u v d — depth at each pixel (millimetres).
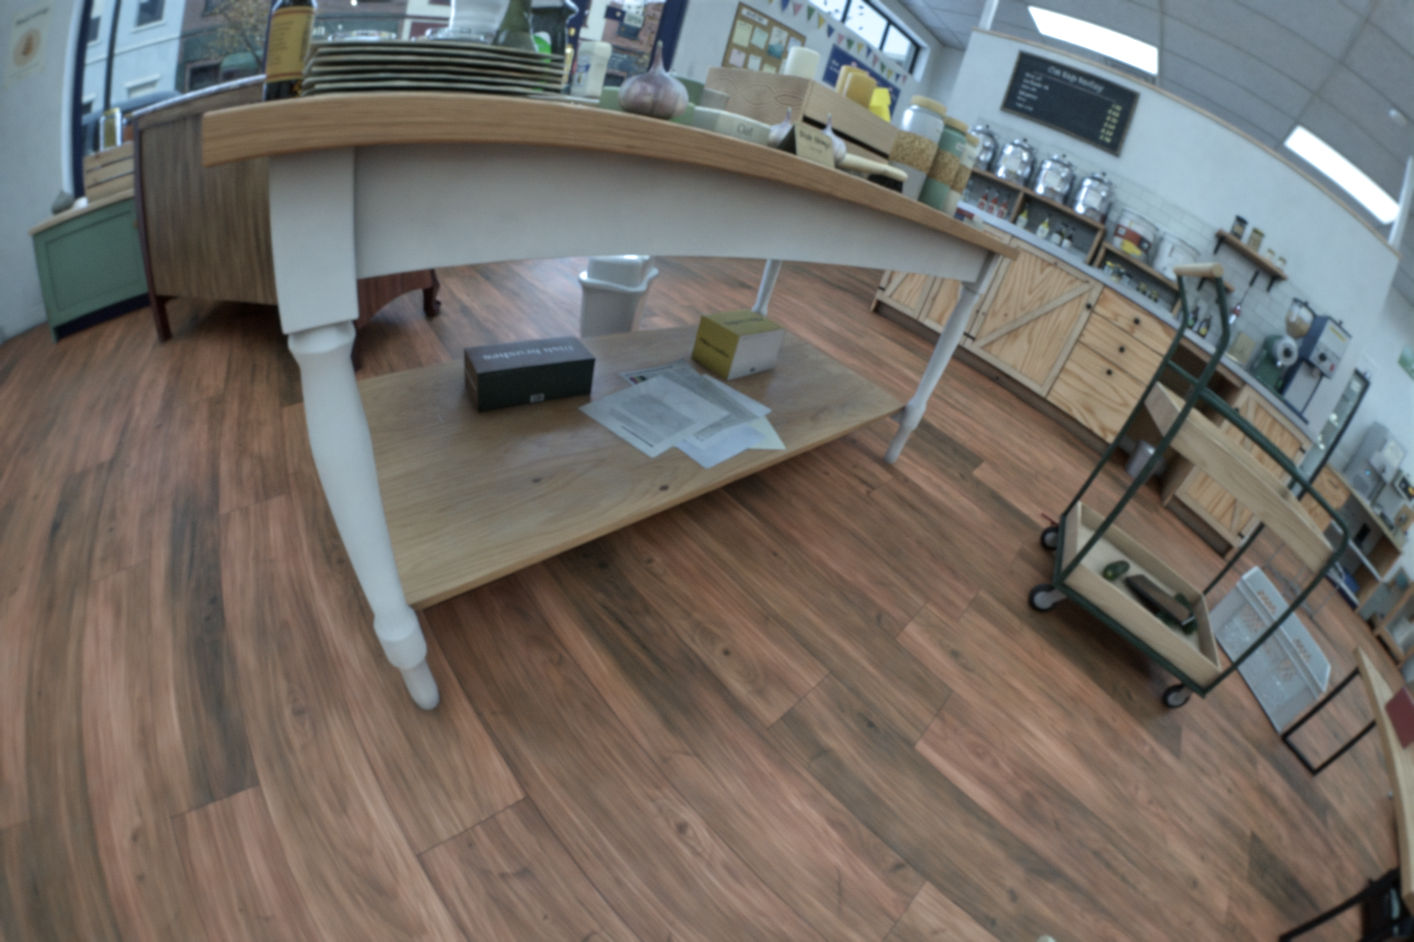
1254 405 1588
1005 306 2526
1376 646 1822
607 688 775
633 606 922
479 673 728
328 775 510
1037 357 2477
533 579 908
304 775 492
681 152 363
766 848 617
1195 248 1782
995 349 2651
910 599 1114
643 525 1099
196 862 305
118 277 1046
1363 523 2277
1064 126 2240
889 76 4260
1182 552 1755
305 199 224
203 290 1035
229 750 458
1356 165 999
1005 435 2112
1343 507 2521
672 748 720
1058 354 2380
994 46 2309
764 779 709
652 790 657
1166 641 935
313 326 278
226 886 308
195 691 490
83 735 301
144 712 409
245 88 687
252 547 736
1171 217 1970
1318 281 1336
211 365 1104
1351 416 2057
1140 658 1113
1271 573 2001
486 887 478
